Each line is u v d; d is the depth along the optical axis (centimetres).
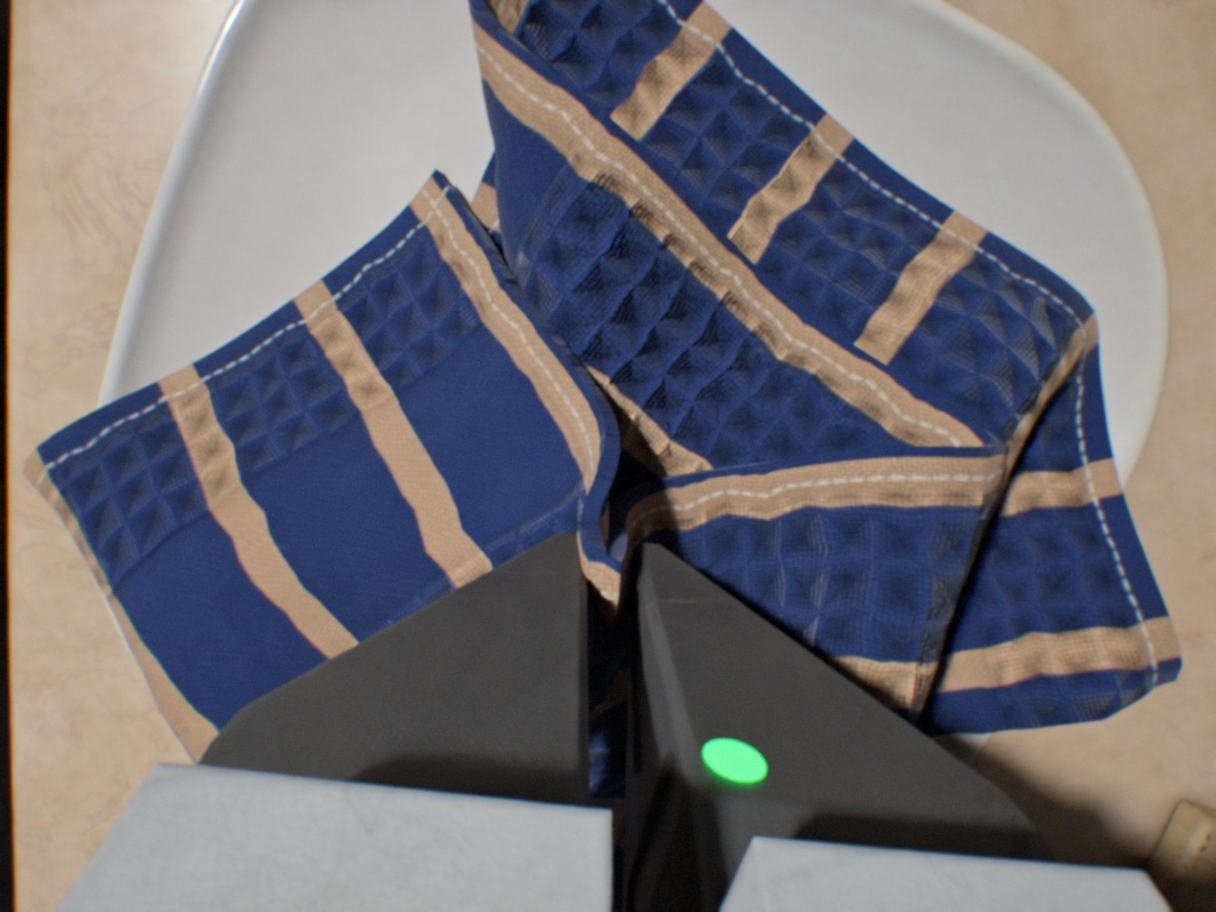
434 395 11.8
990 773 15.4
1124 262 12.3
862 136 12.5
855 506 10.1
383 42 12.4
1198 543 14.4
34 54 13.6
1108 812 15.4
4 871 119.8
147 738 15.8
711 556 11.5
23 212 14.1
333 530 11.2
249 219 12.9
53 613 15.4
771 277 12.0
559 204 10.6
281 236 13.0
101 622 15.4
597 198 10.4
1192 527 14.4
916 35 11.8
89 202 14.0
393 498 11.2
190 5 13.4
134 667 15.5
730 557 11.4
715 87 12.1
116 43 13.5
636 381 11.3
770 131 12.2
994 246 11.8
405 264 12.5
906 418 11.0
